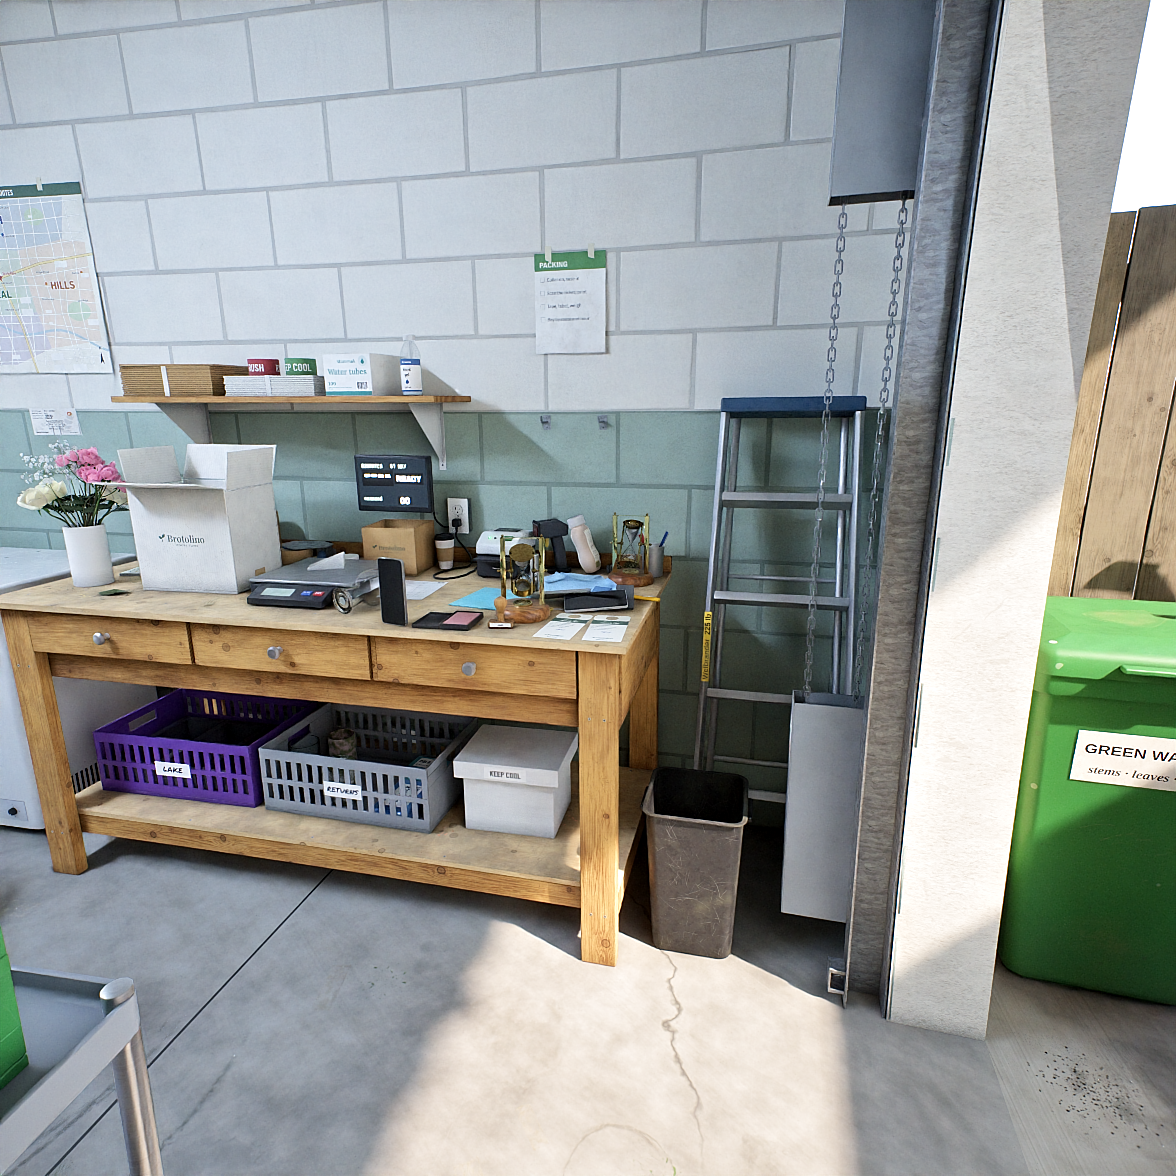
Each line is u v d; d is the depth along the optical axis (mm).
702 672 2101
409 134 2191
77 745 2518
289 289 2402
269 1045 1659
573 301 2182
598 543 2352
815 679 2285
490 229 2198
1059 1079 1572
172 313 2528
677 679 2399
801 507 2056
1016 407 1342
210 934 1999
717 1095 1528
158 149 2396
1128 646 1537
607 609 1871
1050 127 1236
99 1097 1554
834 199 1510
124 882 2221
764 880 2184
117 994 666
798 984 1806
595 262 2143
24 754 2363
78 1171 1414
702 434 2190
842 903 1798
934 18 1300
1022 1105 1515
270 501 2211
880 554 1495
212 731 2521
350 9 2150
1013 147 1254
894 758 1624
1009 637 1439
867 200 1496
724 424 2051
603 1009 1736
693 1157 1409
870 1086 1549
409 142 2196
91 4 2335
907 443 1464
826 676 2274
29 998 704
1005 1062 1607
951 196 1349
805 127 1939
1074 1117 1494
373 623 1799
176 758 2249
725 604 2168
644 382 2195
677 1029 1681
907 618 1545
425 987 1806
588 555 2244
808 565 2208
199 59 2293
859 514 1978
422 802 2059
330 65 2201
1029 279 1291
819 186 1963
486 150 2147
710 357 2131
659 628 2329
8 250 2616
